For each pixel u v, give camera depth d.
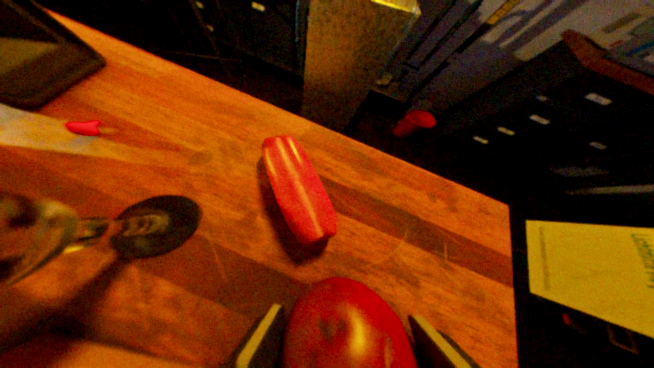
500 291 0.125
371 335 0.056
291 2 0.806
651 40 0.539
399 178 0.159
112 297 0.085
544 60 0.816
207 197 0.118
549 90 0.724
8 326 0.075
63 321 0.079
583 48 0.656
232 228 0.111
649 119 0.679
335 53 0.627
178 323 0.085
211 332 0.086
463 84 1.261
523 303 0.900
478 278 0.126
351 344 0.054
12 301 0.079
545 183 1.328
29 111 0.123
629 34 0.621
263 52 1.166
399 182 0.156
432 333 0.056
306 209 0.098
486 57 1.058
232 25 1.062
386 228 0.132
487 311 0.116
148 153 0.125
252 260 0.105
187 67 1.292
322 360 0.051
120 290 0.087
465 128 1.081
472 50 1.055
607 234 0.343
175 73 0.170
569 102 0.734
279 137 0.123
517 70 0.946
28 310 0.078
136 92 0.149
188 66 1.300
